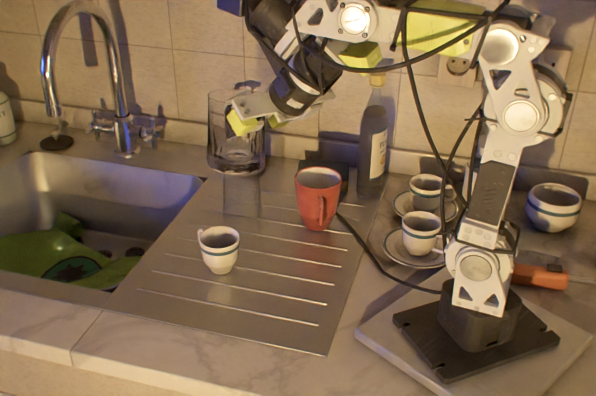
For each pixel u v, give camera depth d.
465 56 0.661
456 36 0.651
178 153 1.332
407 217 1.028
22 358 0.957
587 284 0.952
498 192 0.717
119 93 1.253
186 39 1.257
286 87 0.762
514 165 0.698
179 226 1.099
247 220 1.116
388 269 1.005
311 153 1.295
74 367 0.932
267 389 0.798
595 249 1.053
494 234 0.738
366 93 1.209
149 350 0.853
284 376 0.816
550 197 1.133
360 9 0.668
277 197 1.182
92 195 1.344
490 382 0.787
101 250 1.323
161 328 0.889
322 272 0.994
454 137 1.205
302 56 0.720
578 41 1.060
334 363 0.835
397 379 0.813
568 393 0.795
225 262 0.962
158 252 1.035
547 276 0.951
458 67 1.110
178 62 1.288
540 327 0.858
